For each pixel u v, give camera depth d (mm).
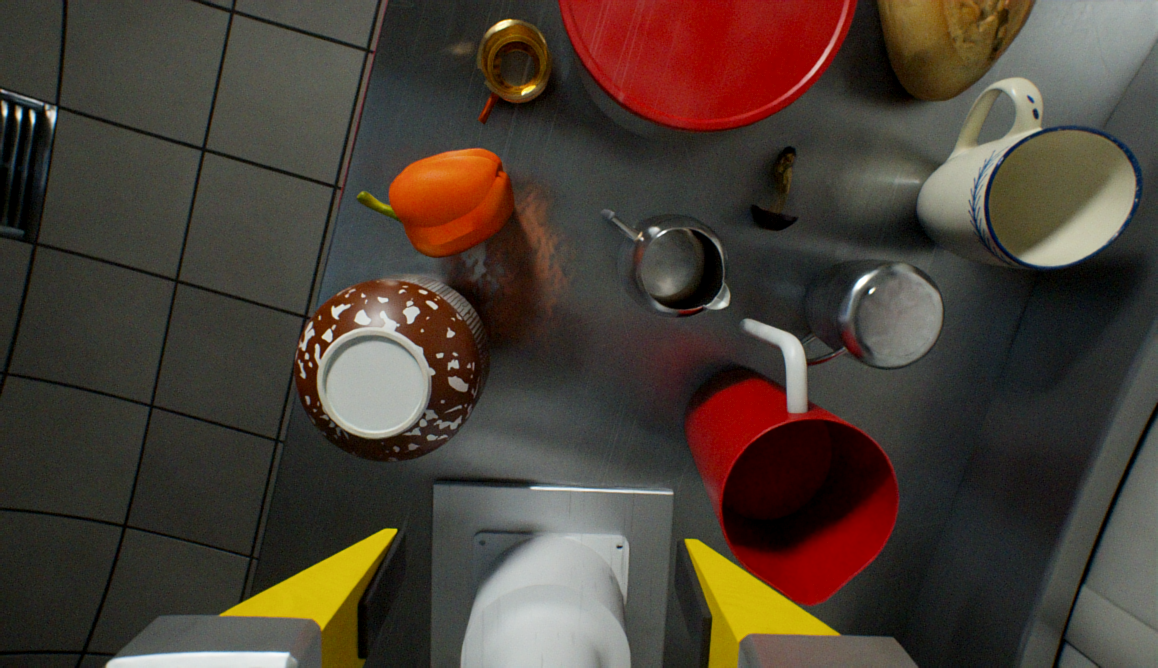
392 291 397
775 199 473
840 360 511
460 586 523
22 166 1359
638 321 505
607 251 497
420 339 386
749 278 501
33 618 1487
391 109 481
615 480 522
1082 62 483
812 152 489
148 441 1439
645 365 509
